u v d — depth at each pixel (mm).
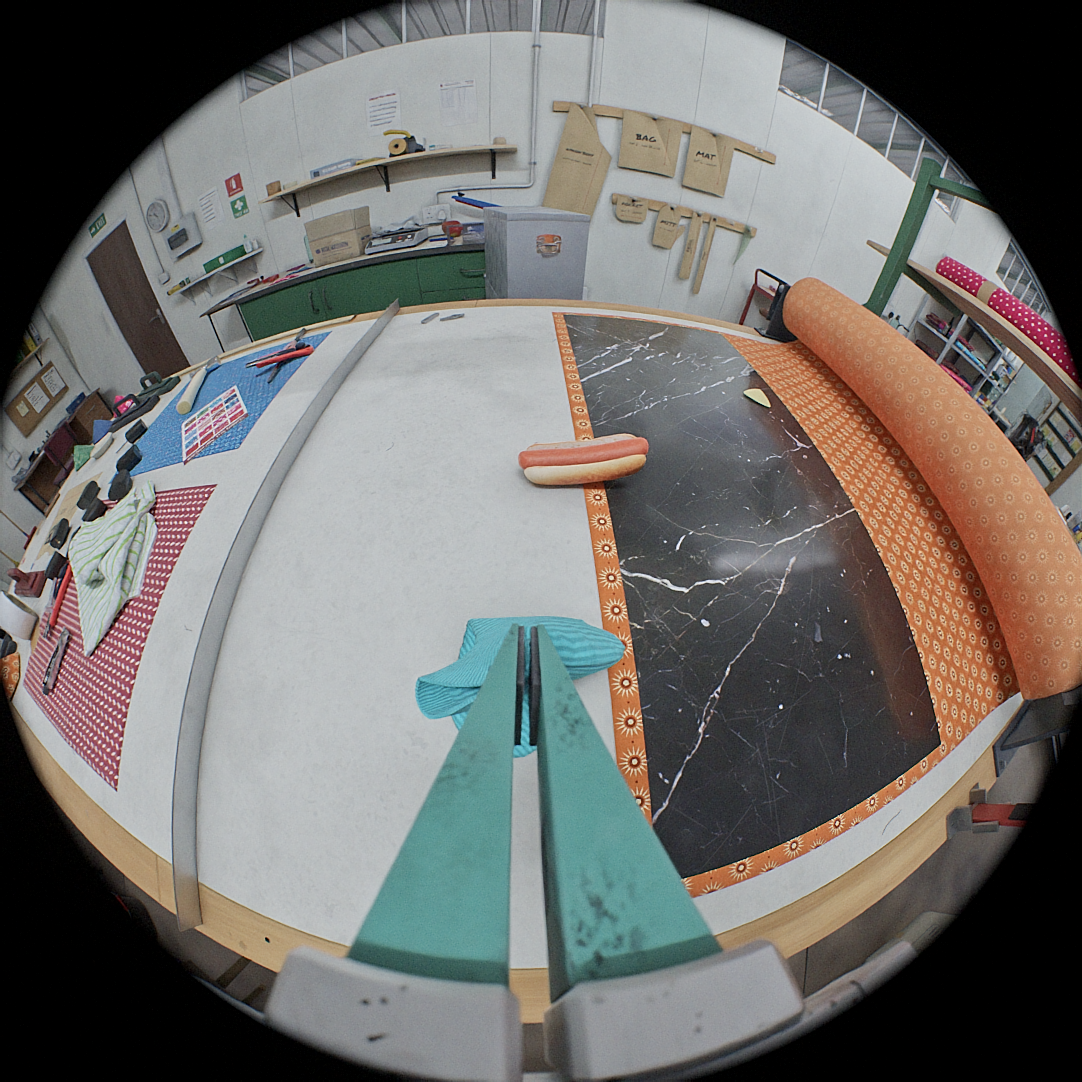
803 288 492
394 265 1285
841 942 385
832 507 349
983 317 259
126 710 162
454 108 867
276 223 1199
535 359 496
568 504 331
